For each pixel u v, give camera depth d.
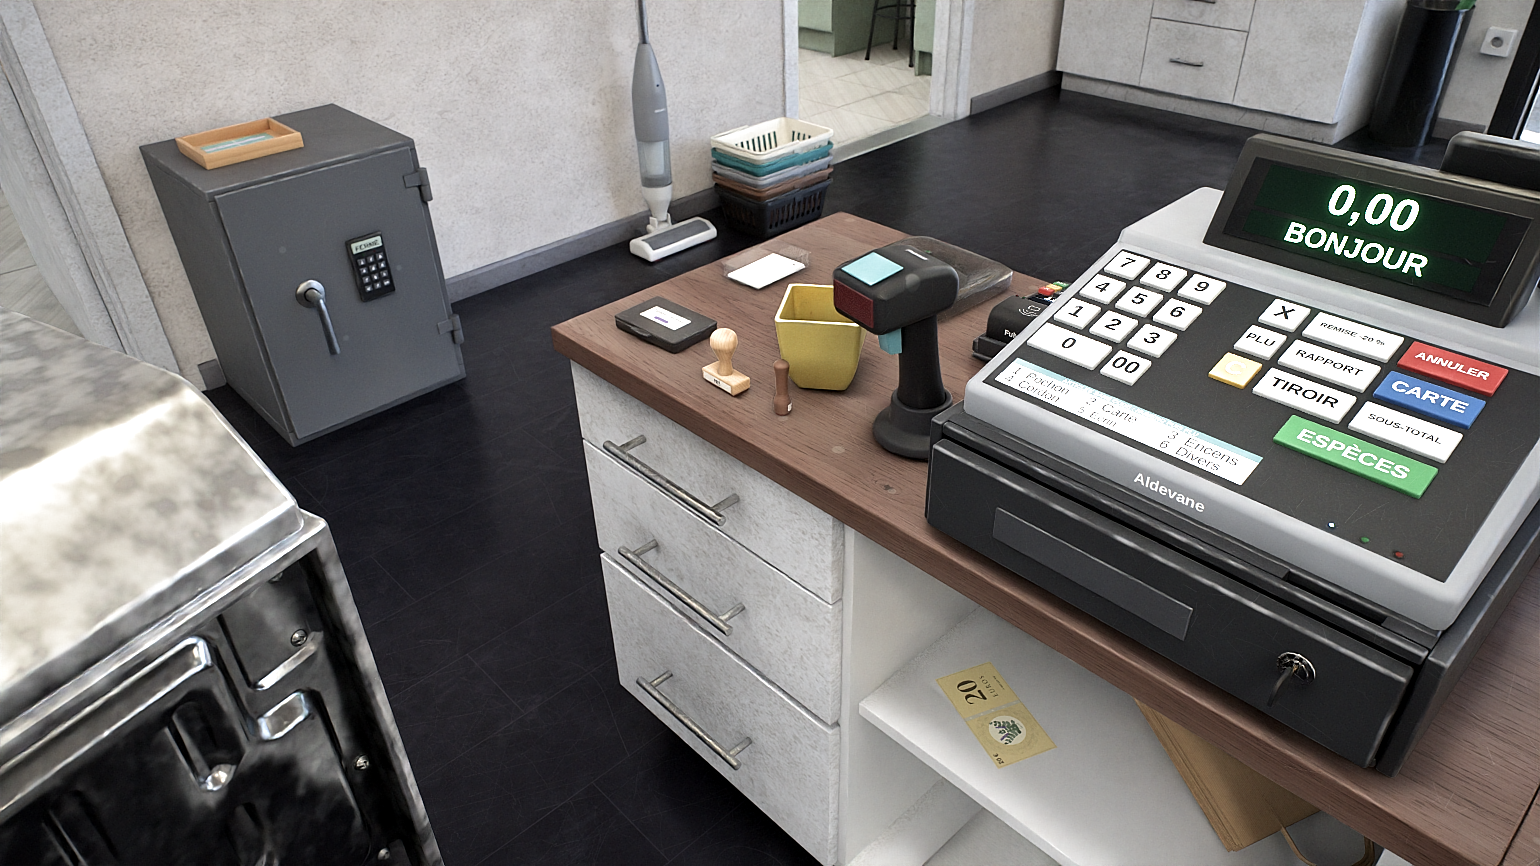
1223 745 0.708
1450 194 0.750
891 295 0.832
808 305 1.083
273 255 2.094
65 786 0.548
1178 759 1.001
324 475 2.211
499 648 1.766
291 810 0.694
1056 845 0.976
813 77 4.815
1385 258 0.774
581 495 2.127
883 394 1.056
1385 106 3.775
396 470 2.220
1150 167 3.679
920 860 1.289
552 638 1.783
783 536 1.041
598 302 2.880
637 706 1.650
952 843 1.299
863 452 0.970
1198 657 0.698
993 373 0.811
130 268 2.298
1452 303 0.746
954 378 1.079
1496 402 0.687
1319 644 0.626
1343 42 3.611
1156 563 0.692
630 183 3.186
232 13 2.251
